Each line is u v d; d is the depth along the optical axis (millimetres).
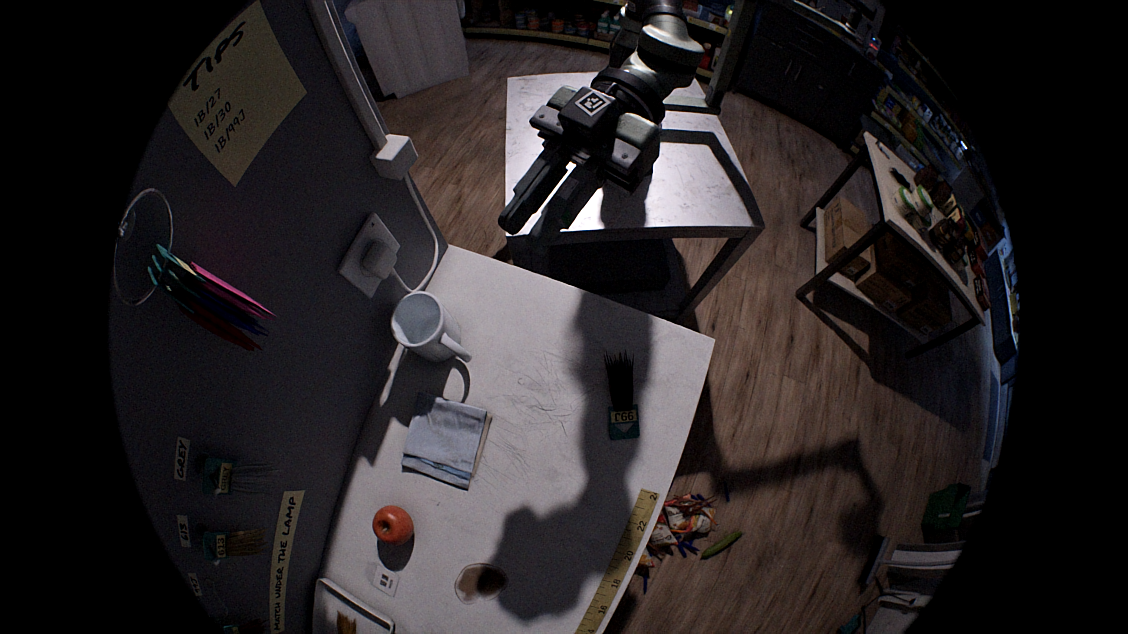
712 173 745
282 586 320
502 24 2029
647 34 238
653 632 1077
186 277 145
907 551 924
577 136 254
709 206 716
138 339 106
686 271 1538
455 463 501
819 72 1398
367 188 361
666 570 1168
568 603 443
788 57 1441
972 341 1411
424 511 486
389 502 488
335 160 292
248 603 219
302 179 261
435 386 545
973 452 1123
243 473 239
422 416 518
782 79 1626
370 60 1561
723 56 562
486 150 1758
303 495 387
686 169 746
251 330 210
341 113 267
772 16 1215
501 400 539
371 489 493
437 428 517
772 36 1361
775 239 1597
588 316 577
